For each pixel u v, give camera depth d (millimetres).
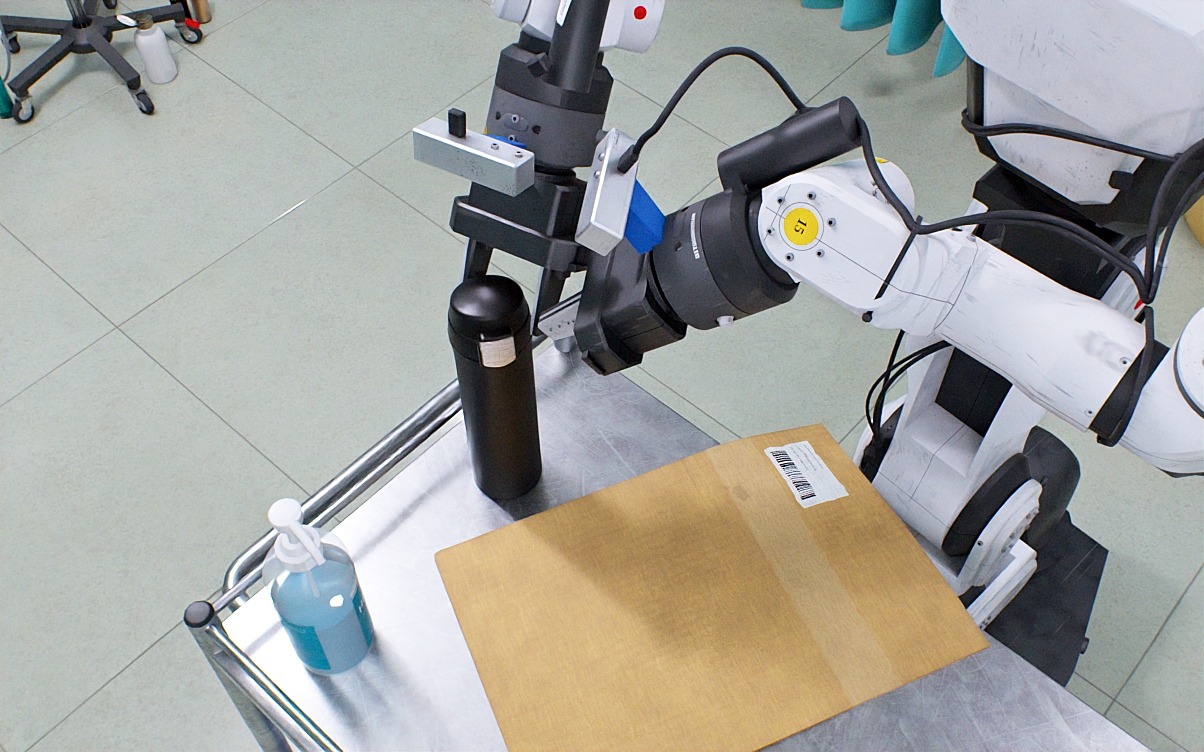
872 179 790
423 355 2318
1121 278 1102
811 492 1129
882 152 2678
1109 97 858
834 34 2927
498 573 1072
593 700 1002
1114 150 872
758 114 2751
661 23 2946
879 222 730
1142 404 697
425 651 1031
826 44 2904
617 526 1102
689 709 999
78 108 2733
